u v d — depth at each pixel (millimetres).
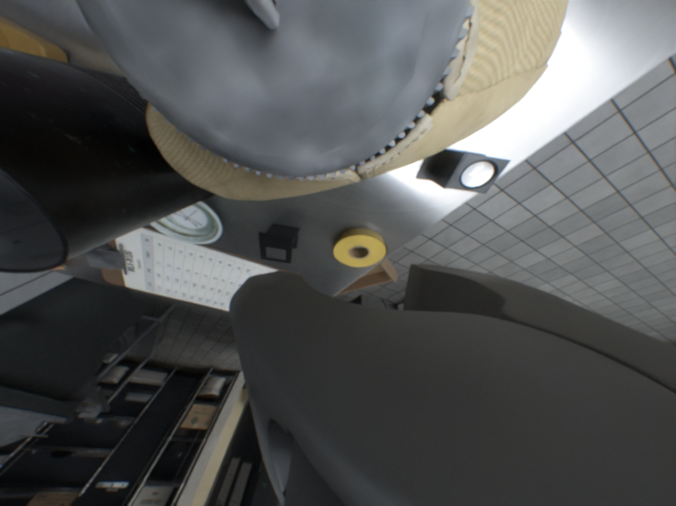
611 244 1271
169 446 3036
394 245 308
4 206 113
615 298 1666
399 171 229
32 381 822
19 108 64
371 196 252
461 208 1133
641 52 157
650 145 879
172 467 2909
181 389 3568
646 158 916
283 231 276
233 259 338
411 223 278
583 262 1391
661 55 157
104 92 91
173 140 84
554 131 196
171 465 2918
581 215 1135
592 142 880
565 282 1548
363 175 84
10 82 65
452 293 86
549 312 51
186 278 381
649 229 1182
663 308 1739
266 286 72
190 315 2178
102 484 2527
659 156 908
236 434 2146
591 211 1115
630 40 152
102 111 85
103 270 377
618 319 1894
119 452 2786
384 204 259
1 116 60
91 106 83
